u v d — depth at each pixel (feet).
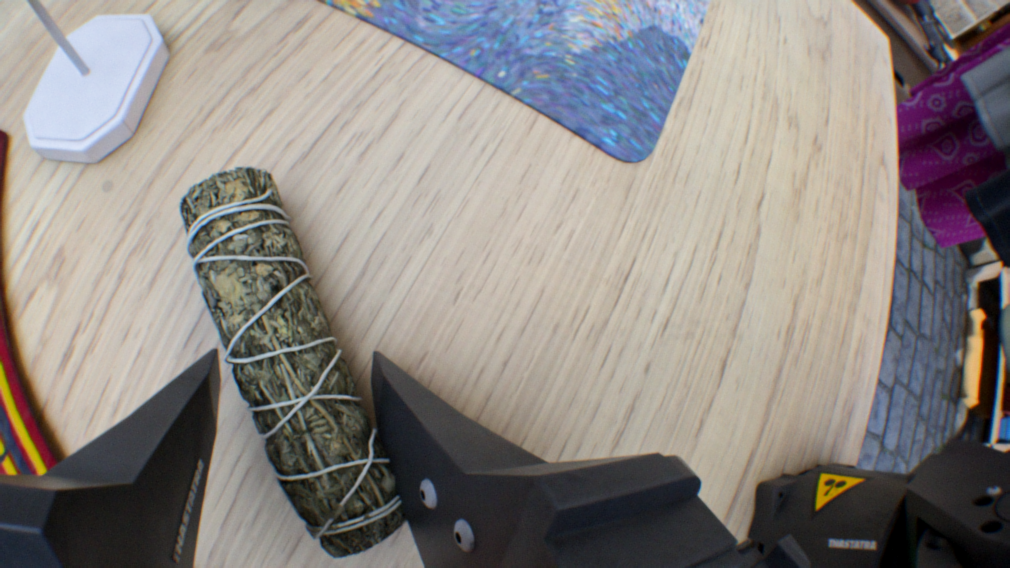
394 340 0.433
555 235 0.489
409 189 0.463
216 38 0.446
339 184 0.449
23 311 0.344
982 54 1.152
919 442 3.785
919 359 3.979
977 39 6.344
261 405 0.323
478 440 0.279
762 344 0.526
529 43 0.524
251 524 0.369
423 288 0.448
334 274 0.432
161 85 0.422
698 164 0.554
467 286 0.458
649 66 0.561
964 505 0.219
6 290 0.340
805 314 0.554
